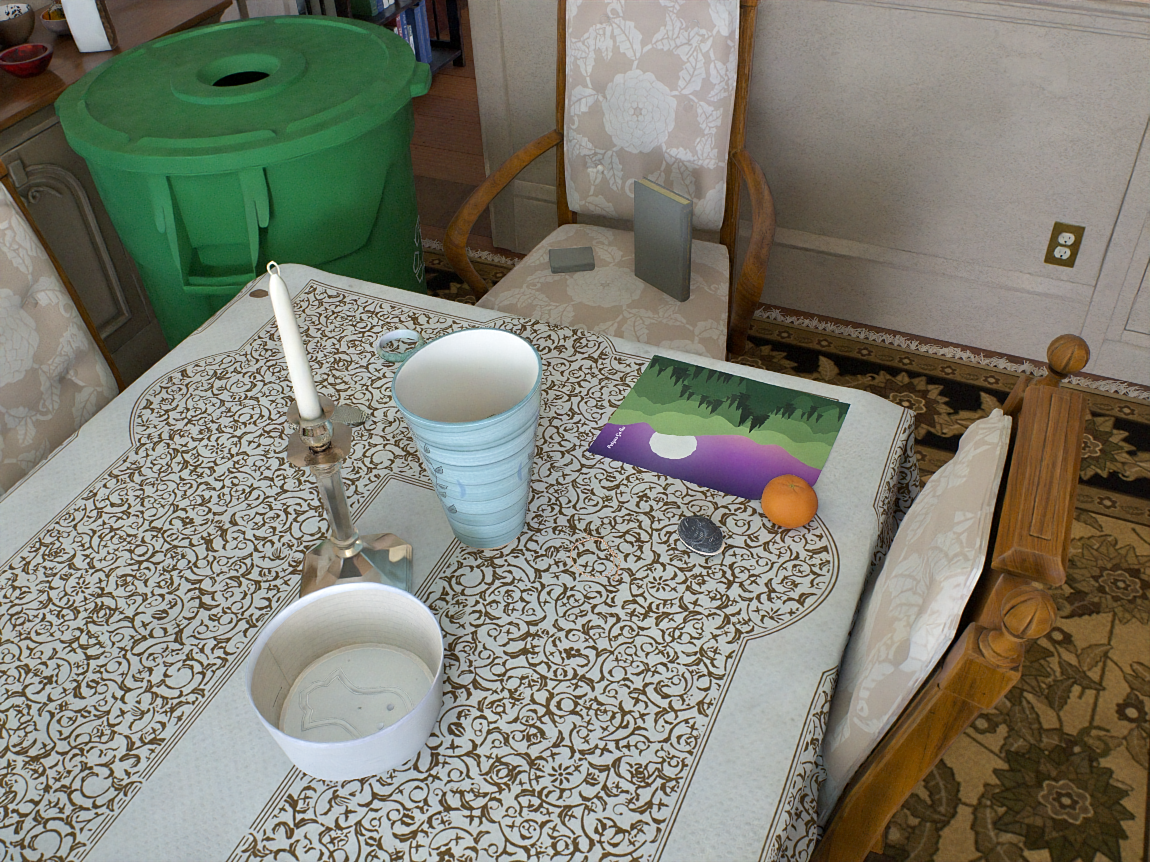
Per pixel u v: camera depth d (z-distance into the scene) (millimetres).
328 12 3535
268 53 2085
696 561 1177
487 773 988
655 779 976
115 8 2670
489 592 1157
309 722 1036
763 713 1023
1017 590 778
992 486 938
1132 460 2339
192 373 1485
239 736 1030
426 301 1593
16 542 1246
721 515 1229
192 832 954
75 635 1134
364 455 1336
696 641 1094
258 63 2087
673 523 1223
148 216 1908
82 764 1012
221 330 1562
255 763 1006
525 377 1143
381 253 2111
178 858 935
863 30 2334
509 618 1128
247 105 1929
